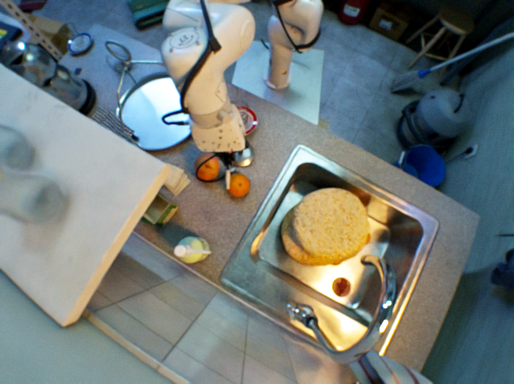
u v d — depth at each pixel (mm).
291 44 774
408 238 766
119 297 319
